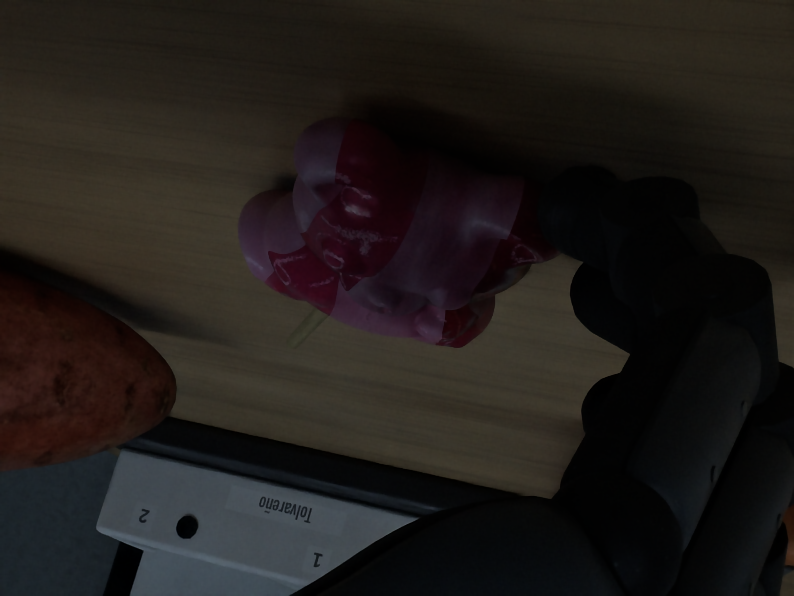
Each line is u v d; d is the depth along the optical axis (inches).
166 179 14.65
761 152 10.25
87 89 12.85
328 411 23.89
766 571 9.72
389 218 11.26
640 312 9.38
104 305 21.05
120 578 36.17
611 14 9.01
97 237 17.55
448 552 7.23
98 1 11.00
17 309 18.99
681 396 8.17
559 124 10.76
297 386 22.66
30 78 12.99
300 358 20.71
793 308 13.07
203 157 13.70
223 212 15.16
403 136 11.83
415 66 10.51
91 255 18.47
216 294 18.56
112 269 18.86
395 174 11.05
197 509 28.84
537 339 16.36
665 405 8.11
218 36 10.99
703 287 8.87
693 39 9.02
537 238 11.11
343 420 24.27
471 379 19.02
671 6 8.72
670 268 9.12
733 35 8.84
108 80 12.50
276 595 29.80
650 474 7.77
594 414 11.19
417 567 7.19
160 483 29.29
